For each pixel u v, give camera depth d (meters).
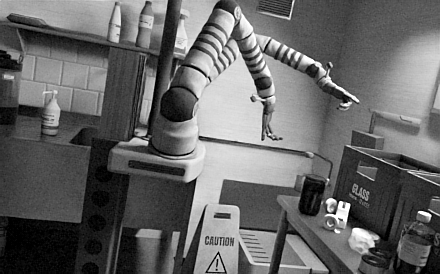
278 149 2.688
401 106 1.961
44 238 2.349
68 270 2.062
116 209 1.463
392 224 1.360
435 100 1.724
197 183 2.646
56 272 2.024
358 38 2.465
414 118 1.848
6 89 1.982
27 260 2.084
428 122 1.762
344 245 1.291
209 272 2.220
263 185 2.742
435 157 1.690
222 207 2.269
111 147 1.407
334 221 1.407
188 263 2.435
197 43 1.311
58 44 2.306
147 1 2.241
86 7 2.306
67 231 2.492
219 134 2.611
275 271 1.746
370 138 2.061
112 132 1.413
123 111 1.403
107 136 1.415
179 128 1.257
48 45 2.297
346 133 2.435
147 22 2.243
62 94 2.363
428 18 1.865
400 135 1.936
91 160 1.410
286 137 2.709
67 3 2.282
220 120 2.594
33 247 2.225
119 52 1.368
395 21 2.115
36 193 1.852
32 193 1.849
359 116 2.321
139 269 2.203
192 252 2.401
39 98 2.342
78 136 2.192
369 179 1.531
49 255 2.173
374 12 2.330
